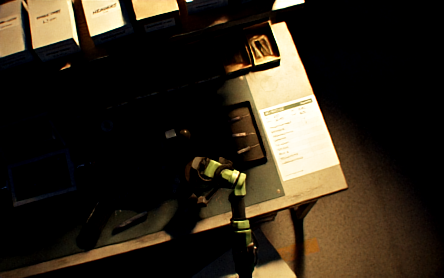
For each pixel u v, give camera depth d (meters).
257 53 1.996
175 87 1.948
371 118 2.811
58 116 1.974
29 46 1.500
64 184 1.751
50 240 1.837
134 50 1.540
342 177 1.821
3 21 1.518
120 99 1.984
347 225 2.643
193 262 2.655
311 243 2.631
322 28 3.008
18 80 1.534
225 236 2.683
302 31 3.012
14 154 1.788
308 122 1.895
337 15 3.028
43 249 1.828
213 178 1.539
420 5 3.007
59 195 1.743
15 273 1.811
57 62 1.540
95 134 1.949
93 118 1.970
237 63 1.990
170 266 2.659
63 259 1.814
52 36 1.467
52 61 1.543
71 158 1.784
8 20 1.517
